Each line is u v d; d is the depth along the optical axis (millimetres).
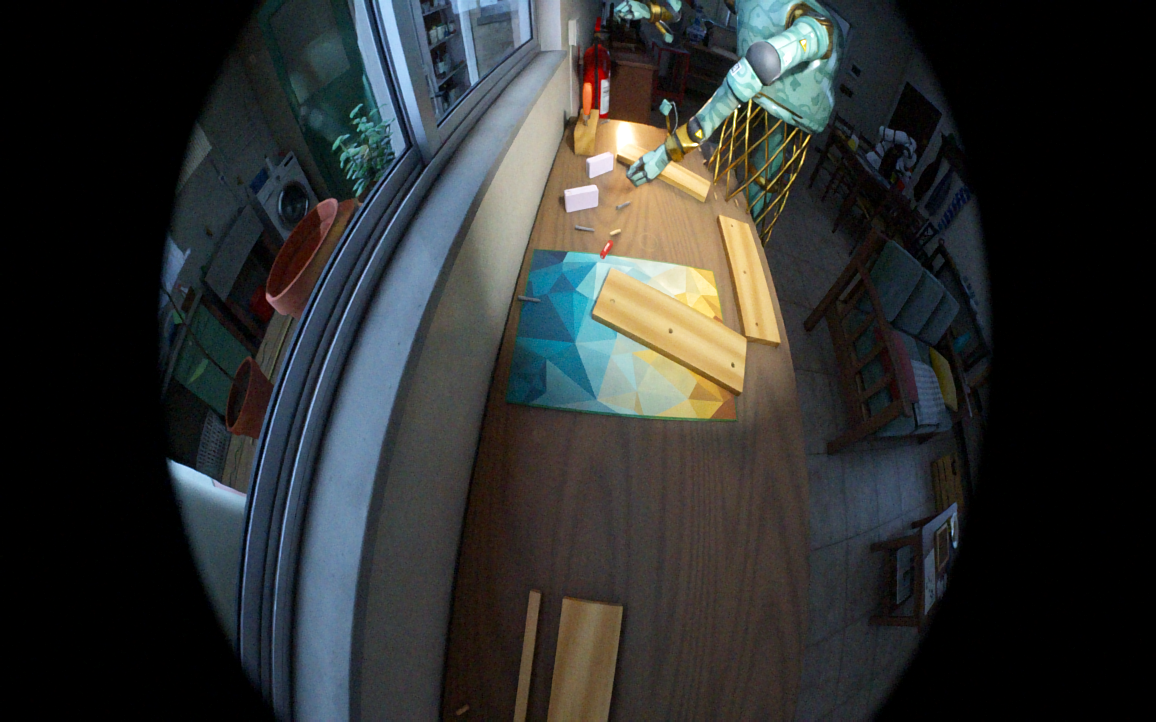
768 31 347
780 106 471
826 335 1421
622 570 364
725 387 478
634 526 393
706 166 833
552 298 575
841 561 807
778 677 238
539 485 423
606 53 992
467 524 392
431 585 289
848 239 1959
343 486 172
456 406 376
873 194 1766
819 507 968
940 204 1059
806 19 228
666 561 365
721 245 654
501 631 319
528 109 467
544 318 554
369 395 210
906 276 707
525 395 487
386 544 208
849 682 450
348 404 205
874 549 744
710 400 476
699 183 747
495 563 367
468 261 375
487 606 336
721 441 444
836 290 1121
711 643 296
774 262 1694
